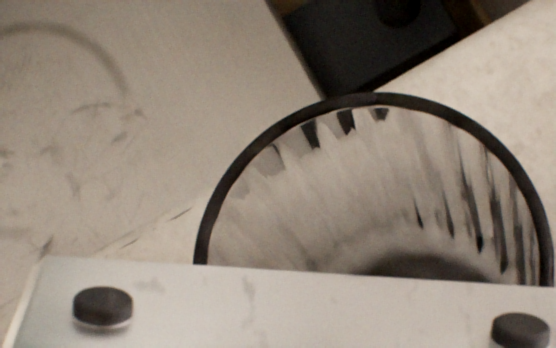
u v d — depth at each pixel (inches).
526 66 14.54
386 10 46.40
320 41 48.04
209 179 45.60
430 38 47.46
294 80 45.96
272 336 5.68
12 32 47.94
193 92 46.41
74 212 46.06
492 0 45.05
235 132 45.85
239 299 5.98
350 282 6.23
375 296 6.11
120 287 5.99
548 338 5.77
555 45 14.54
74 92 47.06
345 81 47.57
